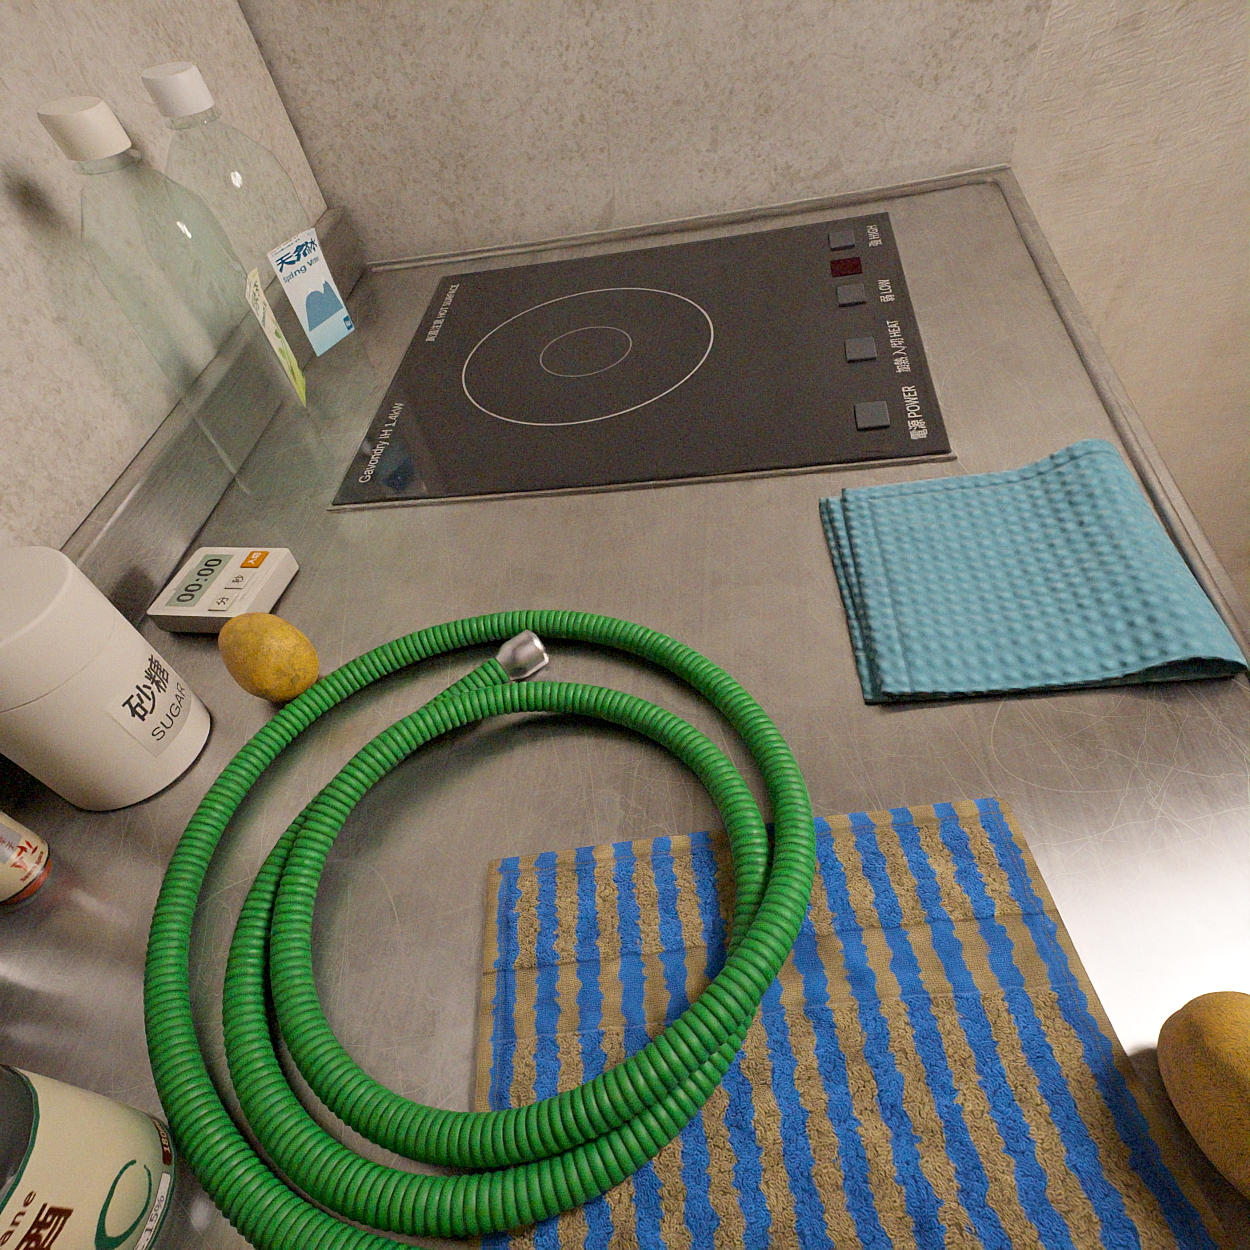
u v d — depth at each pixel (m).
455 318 0.700
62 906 0.379
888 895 0.310
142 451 0.532
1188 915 0.293
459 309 0.710
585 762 0.379
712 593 0.437
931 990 0.286
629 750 0.379
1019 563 0.406
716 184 0.732
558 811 0.364
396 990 0.324
